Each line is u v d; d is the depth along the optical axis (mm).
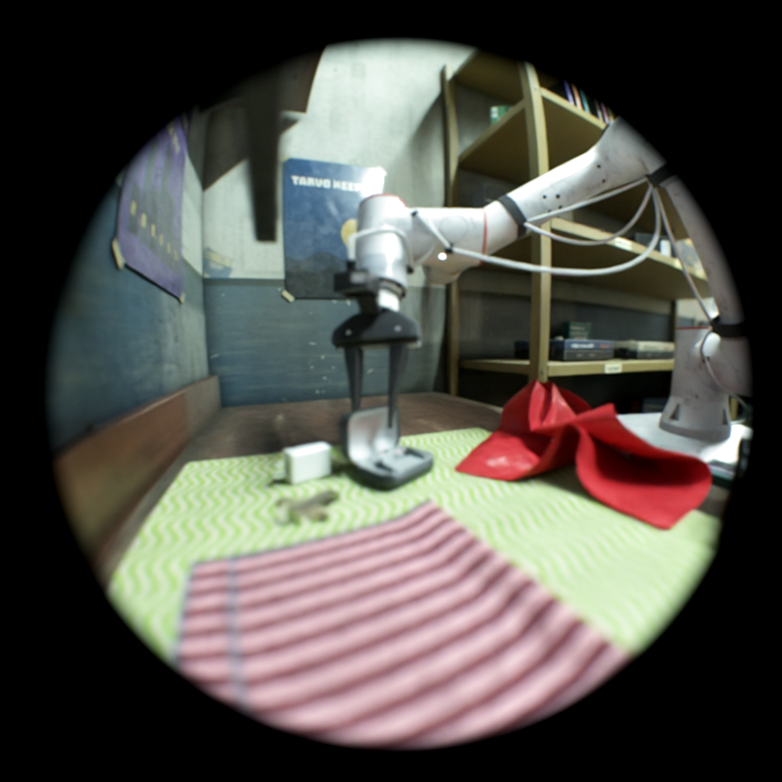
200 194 706
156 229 413
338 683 125
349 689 122
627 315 1425
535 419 440
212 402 710
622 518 256
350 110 836
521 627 150
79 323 230
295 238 837
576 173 474
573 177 476
